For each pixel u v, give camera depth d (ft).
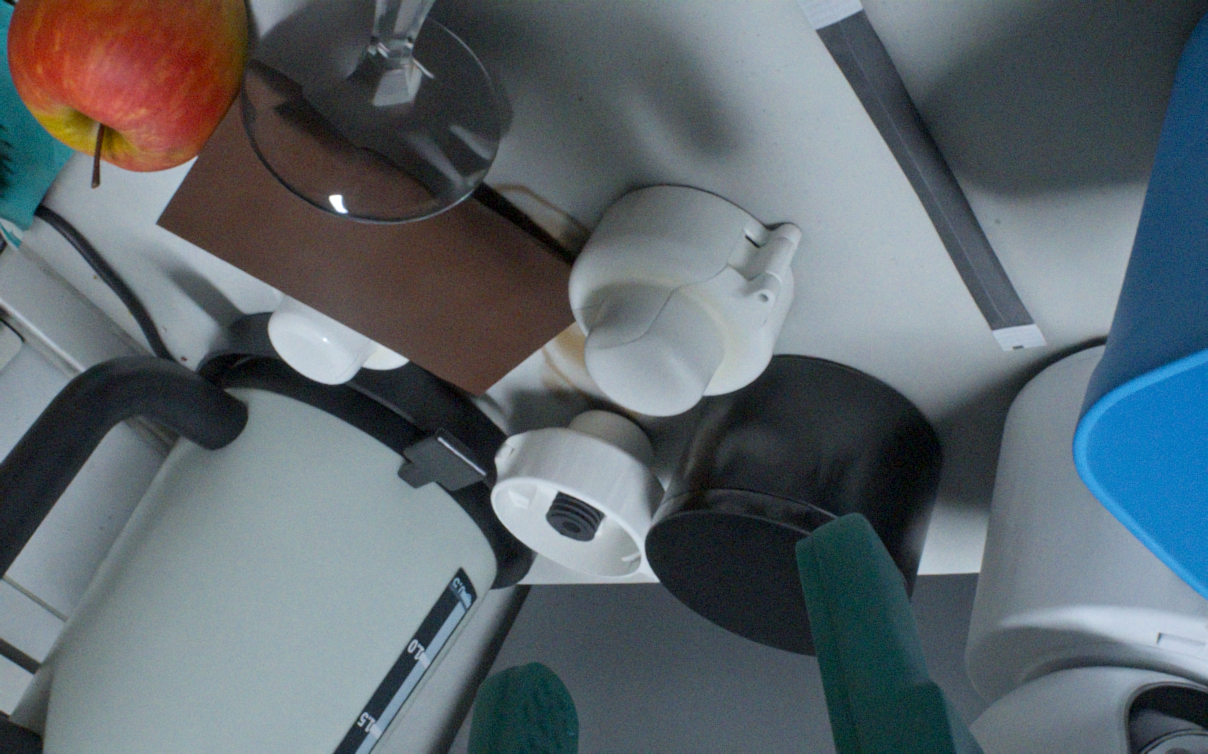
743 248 0.797
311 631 1.096
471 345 1.010
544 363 1.112
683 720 1.484
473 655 2.016
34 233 1.418
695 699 1.500
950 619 1.298
